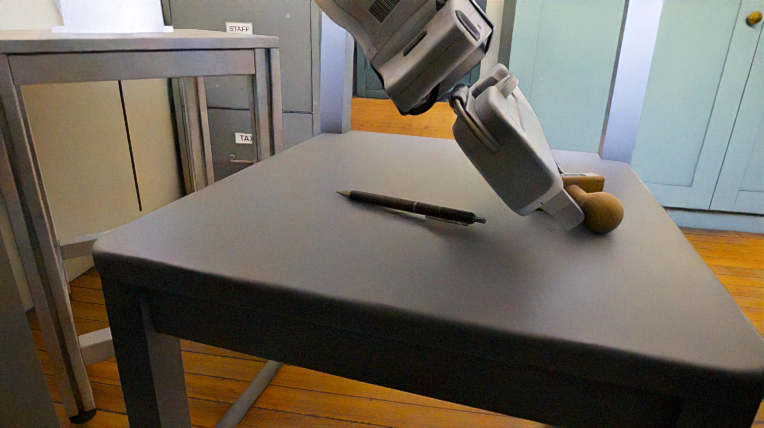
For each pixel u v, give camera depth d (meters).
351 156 0.566
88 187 1.201
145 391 0.378
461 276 0.306
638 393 0.265
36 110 1.025
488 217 0.400
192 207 0.403
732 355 0.237
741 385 0.226
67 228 1.143
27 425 0.398
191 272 0.305
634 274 0.314
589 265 0.324
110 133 1.263
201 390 0.840
